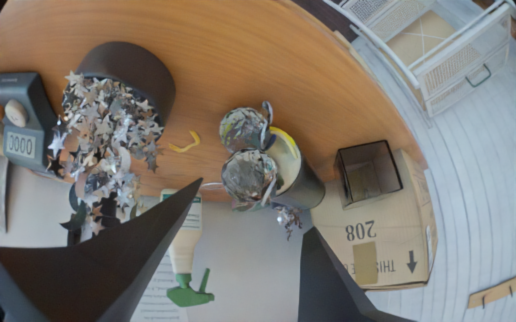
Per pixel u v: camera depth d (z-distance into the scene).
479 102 0.244
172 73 0.093
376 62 0.691
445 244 0.346
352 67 0.099
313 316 0.060
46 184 0.201
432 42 0.371
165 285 0.303
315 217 0.388
